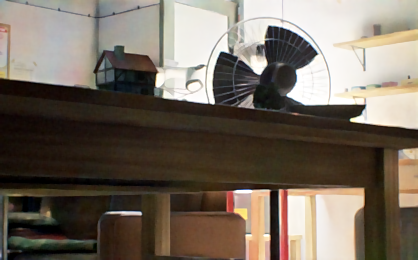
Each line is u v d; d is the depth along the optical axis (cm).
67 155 140.9
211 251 382.5
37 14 693.0
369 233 202.4
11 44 674.2
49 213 458.6
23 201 667.9
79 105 134.3
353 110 199.2
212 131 161.8
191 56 584.5
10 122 133.8
